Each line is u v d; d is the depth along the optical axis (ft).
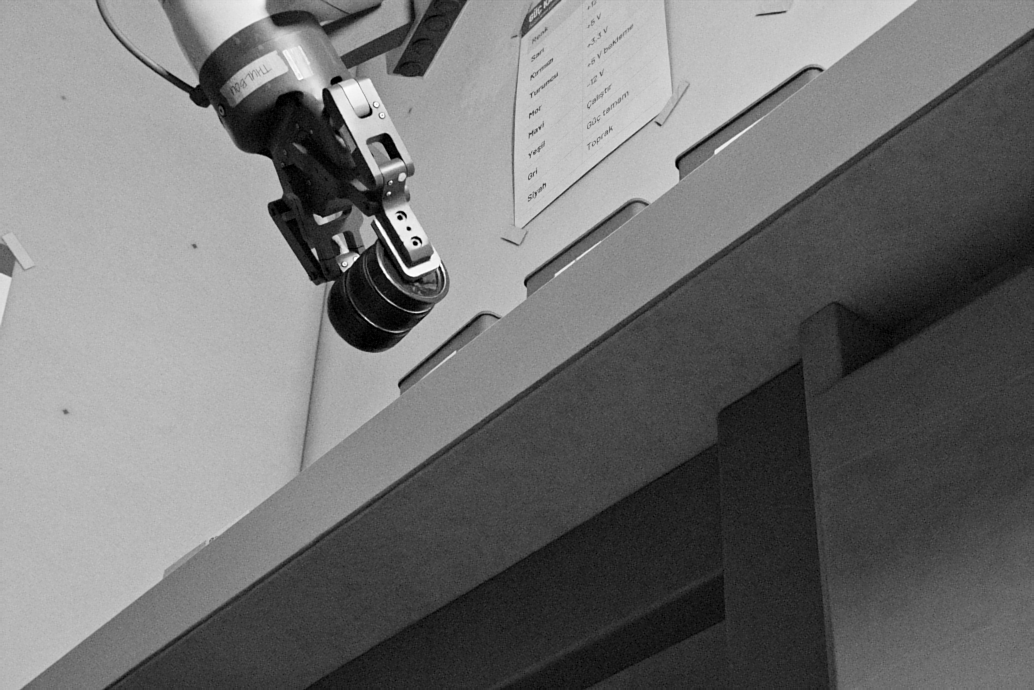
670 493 1.402
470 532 1.520
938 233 1.155
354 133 2.644
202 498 7.001
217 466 7.136
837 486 1.123
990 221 1.142
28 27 7.617
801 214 1.144
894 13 5.131
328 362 7.711
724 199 1.205
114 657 1.856
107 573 6.514
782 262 1.187
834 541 1.102
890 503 1.073
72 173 7.378
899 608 1.027
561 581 1.482
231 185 8.006
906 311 1.229
